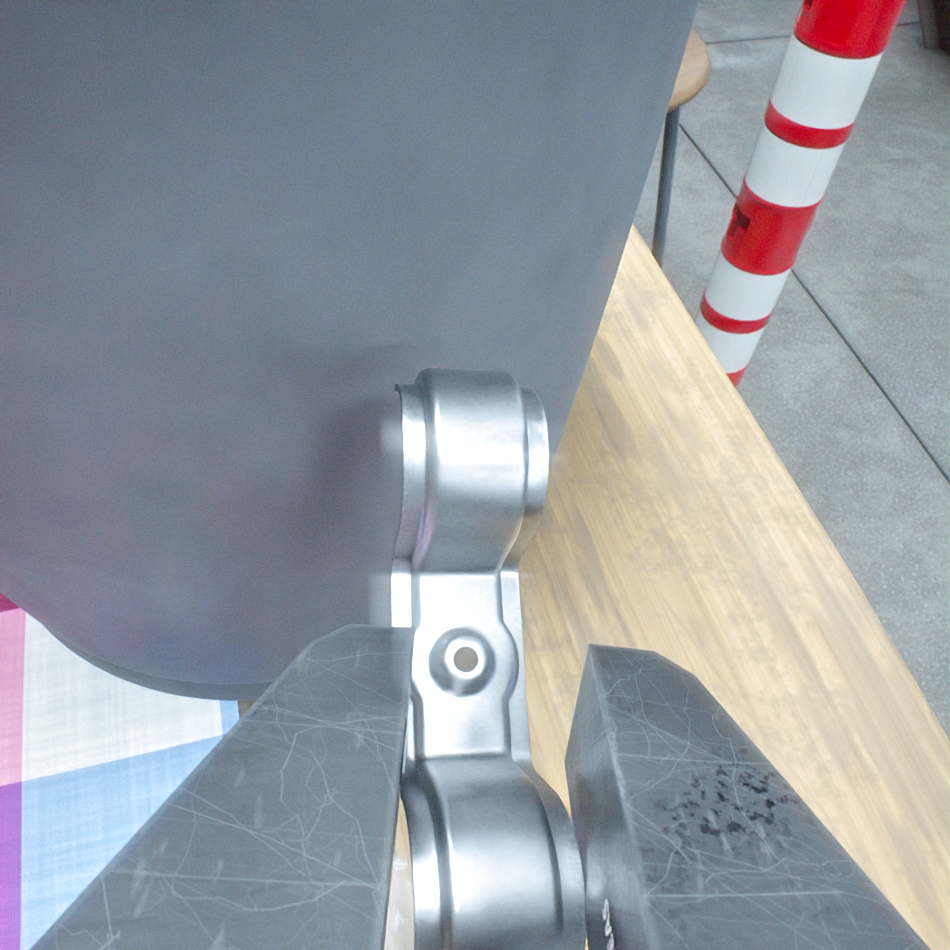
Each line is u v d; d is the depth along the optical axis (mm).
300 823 87
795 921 81
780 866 87
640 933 81
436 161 121
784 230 899
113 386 135
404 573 140
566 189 149
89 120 95
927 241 1866
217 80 96
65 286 116
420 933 103
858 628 318
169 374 135
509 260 152
